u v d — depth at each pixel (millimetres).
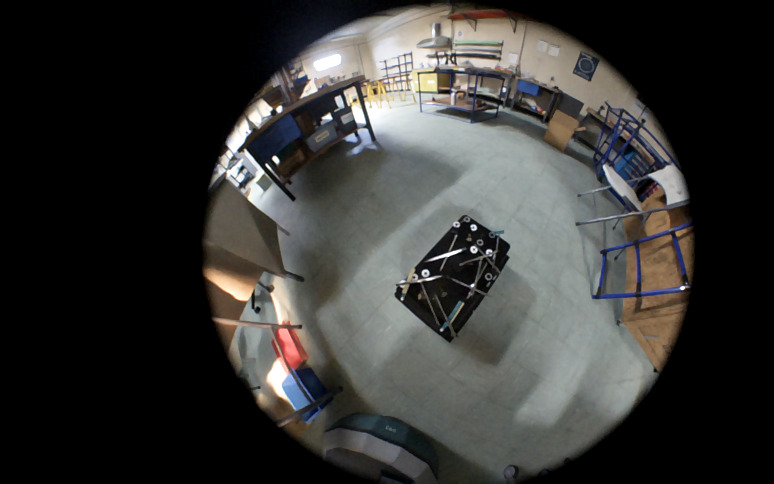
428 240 771
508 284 681
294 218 842
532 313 618
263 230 445
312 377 376
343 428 206
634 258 536
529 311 623
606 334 516
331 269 682
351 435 186
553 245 781
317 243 748
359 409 370
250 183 1469
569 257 749
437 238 777
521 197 934
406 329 584
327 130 877
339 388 393
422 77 2428
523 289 670
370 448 160
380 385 454
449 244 583
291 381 299
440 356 538
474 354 543
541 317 607
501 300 649
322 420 270
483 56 1524
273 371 322
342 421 247
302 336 496
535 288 671
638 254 416
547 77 1320
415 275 524
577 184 1106
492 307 635
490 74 1024
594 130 1545
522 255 748
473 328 595
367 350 525
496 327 595
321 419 272
